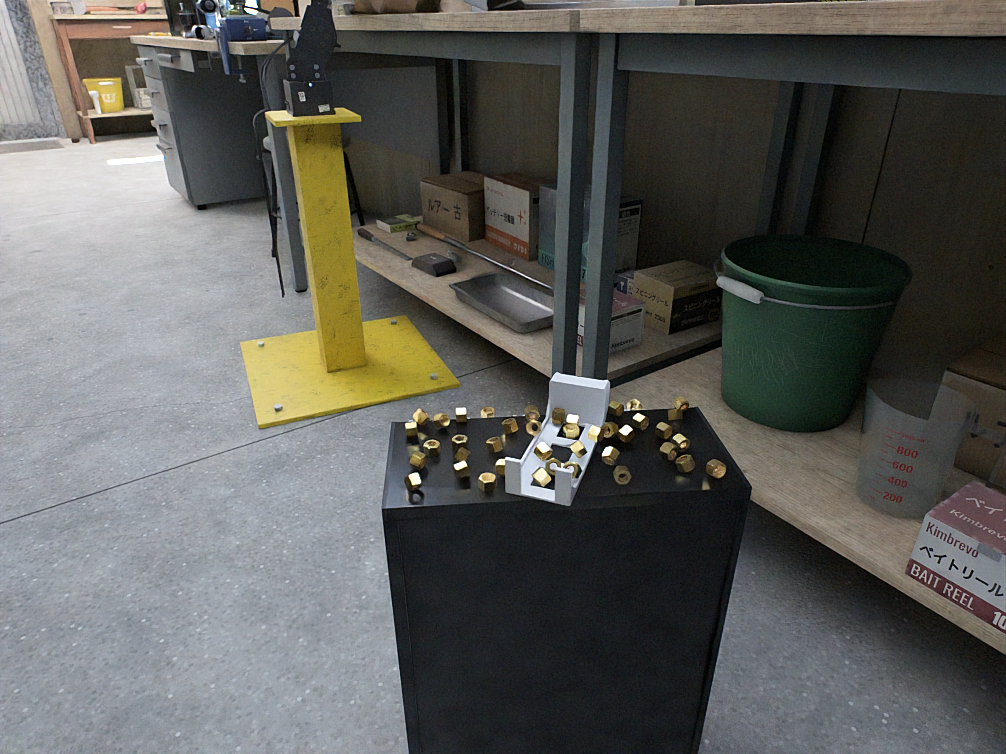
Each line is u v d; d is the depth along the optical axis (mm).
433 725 673
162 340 1889
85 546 1144
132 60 5324
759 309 1007
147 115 5521
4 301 2164
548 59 1014
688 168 1583
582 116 1006
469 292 1630
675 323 1413
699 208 1588
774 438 1063
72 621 1000
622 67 900
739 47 754
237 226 2949
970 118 1095
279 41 1949
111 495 1268
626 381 1314
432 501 546
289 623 994
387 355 1766
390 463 593
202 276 2367
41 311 2086
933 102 1132
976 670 915
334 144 1459
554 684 660
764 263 1182
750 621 992
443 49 1236
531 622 618
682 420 654
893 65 631
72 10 4674
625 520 571
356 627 987
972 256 1146
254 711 867
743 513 573
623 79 923
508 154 2145
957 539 738
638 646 645
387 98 2599
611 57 903
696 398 1177
